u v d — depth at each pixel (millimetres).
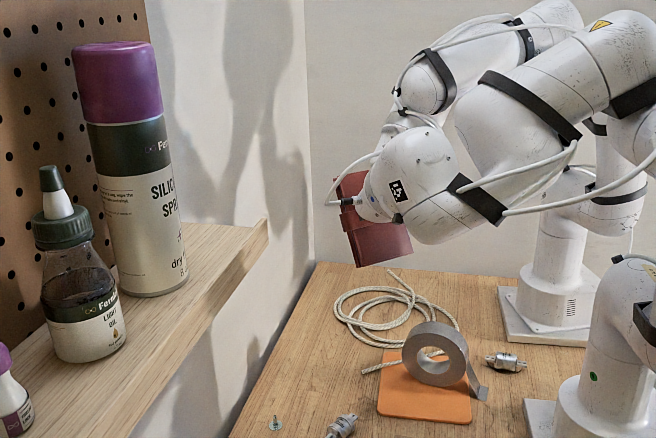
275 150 956
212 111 699
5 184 355
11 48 353
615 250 1117
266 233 537
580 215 848
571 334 953
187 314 383
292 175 1068
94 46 365
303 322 1042
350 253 1267
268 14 875
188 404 689
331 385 878
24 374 346
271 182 947
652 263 616
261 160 890
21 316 377
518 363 888
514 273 1190
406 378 880
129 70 361
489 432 778
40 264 391
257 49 838
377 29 1049
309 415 818
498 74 523
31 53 369
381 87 1093
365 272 1213
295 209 1105
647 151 484
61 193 324
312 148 1181
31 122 374
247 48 798
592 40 495
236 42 758
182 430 678
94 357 351
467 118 534
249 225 856
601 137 747
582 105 505
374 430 788
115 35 457
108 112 366
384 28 1045
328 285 1166
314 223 1256
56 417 311
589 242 1123
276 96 941
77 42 413
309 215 1219
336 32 1069
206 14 664
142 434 585
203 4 654
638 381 627
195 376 703
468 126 534
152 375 341
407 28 1035
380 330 1011
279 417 816
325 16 1062
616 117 516
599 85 494
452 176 542
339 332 1009
